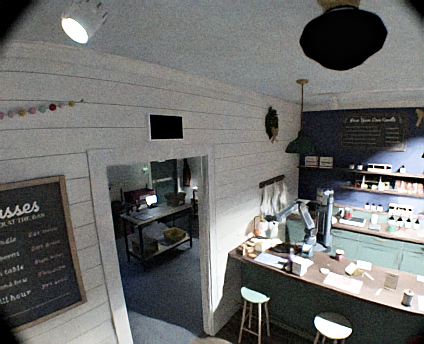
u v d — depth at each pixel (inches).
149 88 61.34
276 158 130.47
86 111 49.03
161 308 114.05
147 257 149.81
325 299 85.31
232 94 91.02
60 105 43.75
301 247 102.34
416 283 69.34
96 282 54.17
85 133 49.43
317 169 154.39
